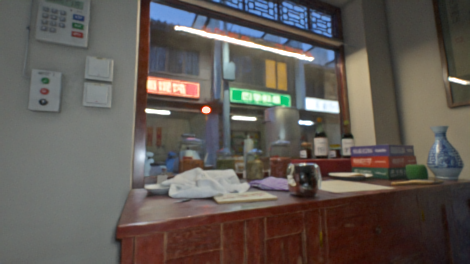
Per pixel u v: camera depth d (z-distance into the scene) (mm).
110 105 742
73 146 709
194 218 412
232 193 617
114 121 768
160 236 395
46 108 666
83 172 712
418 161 1389
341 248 574
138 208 478
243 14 1145
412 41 1444
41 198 660
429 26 1361
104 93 730
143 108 965
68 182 692
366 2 1520
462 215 878
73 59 740
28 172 654
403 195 695
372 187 746
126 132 780
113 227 728
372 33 1504
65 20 722
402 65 1495
